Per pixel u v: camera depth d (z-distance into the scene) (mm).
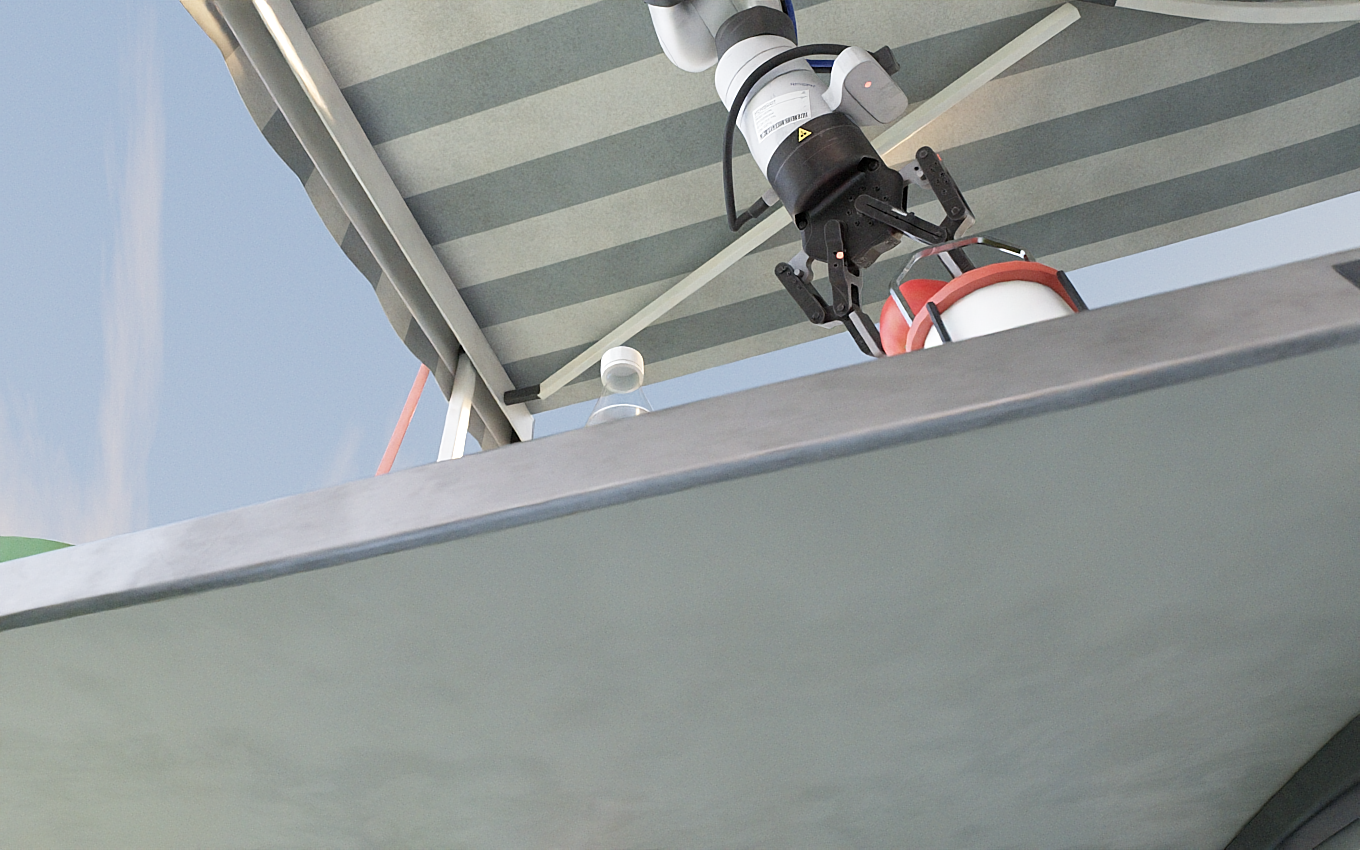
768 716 397
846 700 387
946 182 523
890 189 549
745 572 304
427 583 301
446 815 487
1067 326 230
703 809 492
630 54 1305
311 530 264
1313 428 257
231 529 276
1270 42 1366
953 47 1329
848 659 357
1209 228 1649
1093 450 260
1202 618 348
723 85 619
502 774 440
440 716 384
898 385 233
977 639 348
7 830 489
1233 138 1501
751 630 336
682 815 499
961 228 527
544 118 1376
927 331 429
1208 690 407
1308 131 1508
